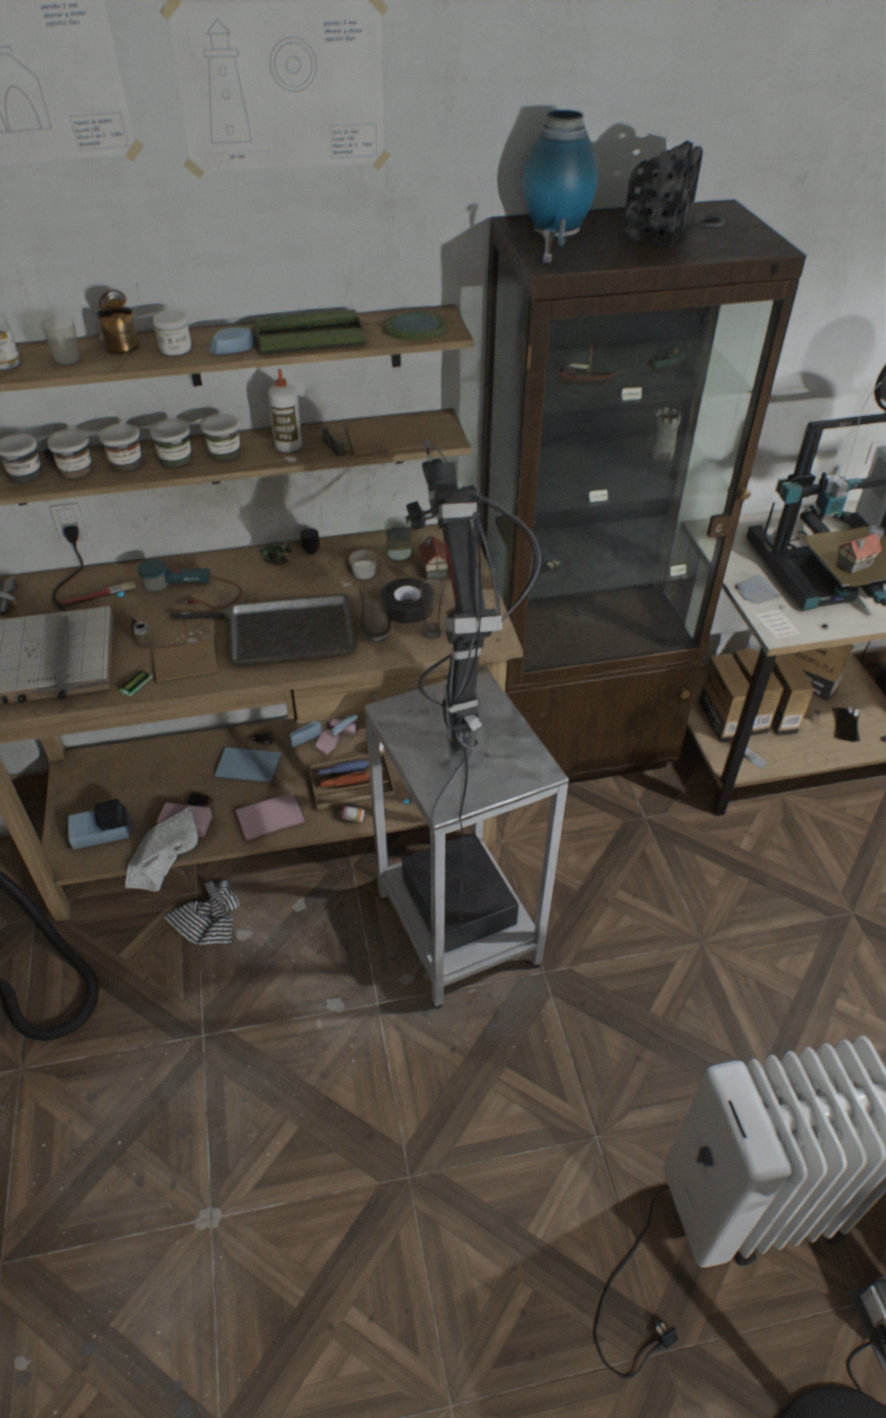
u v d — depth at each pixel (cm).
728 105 223.4
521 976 277.7
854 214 247.4
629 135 223.6
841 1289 220.7
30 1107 250.8
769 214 243.0
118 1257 225.8
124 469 239.1
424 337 227.8
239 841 289.3
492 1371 209.7
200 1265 224.6
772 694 311.9
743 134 228.5
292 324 229.7
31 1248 227.2
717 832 313.8
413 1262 224.9
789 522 275.2
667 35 211.1
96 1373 209.6
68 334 229.1
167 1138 245.2
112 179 208.8
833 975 277.2
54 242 215.0
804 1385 207.8
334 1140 244.8
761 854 307.6
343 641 249.1
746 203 239.9
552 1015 268.9
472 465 276.2
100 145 203.8
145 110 201.3
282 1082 255.5
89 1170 239.7
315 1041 263.7
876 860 305.7
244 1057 260.4
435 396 259.2
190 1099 252.3
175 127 204.5
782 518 274.9
